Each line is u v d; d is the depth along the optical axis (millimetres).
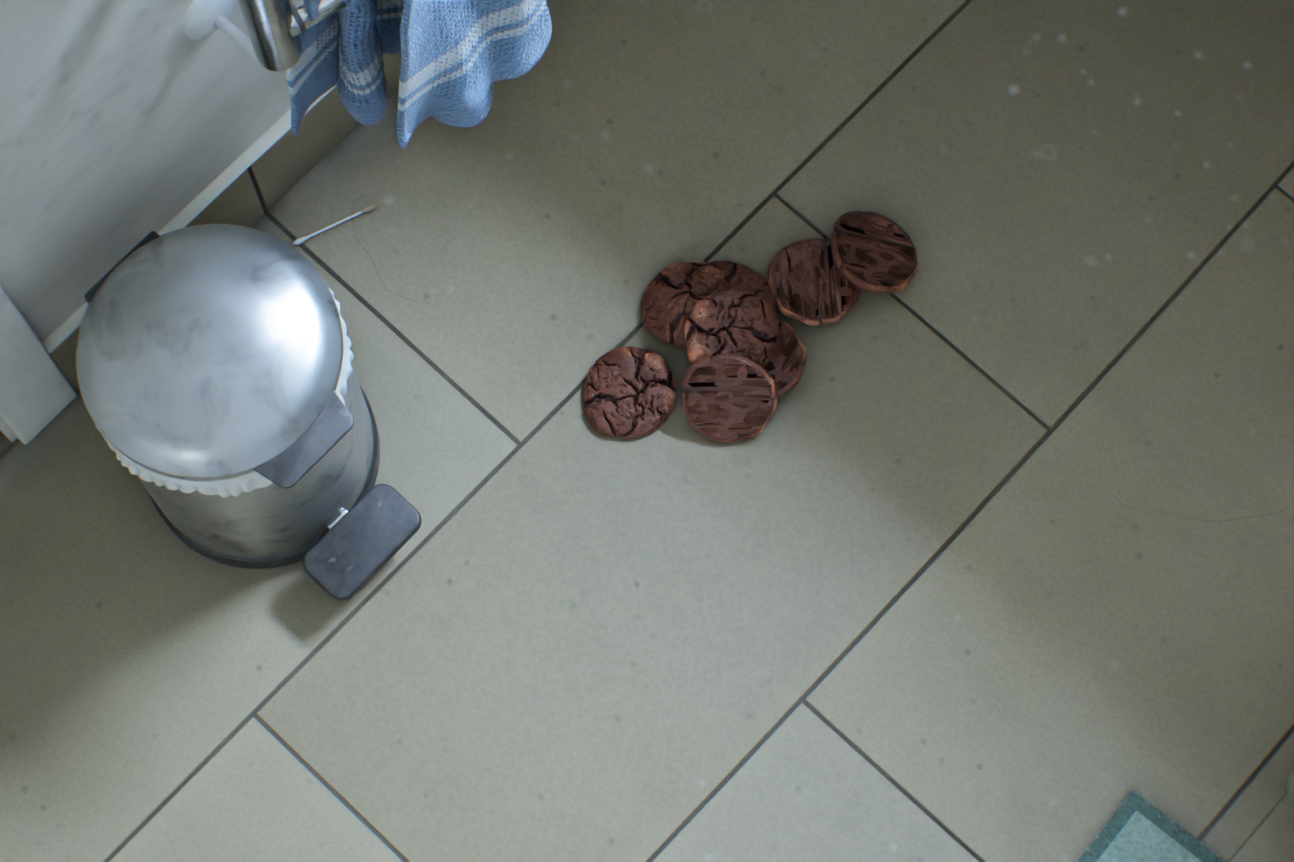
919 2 2014
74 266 1761
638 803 1806
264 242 1652
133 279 1635
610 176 1962
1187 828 1801
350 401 1720
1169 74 1996
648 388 1892
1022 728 1825
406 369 1910
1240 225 1955
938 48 2000
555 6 2010
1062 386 1910
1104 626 1850
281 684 1833
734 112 1981
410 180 1960
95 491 1877
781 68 1994
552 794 1807
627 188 1959
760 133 1975
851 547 1868
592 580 1858
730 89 1987
